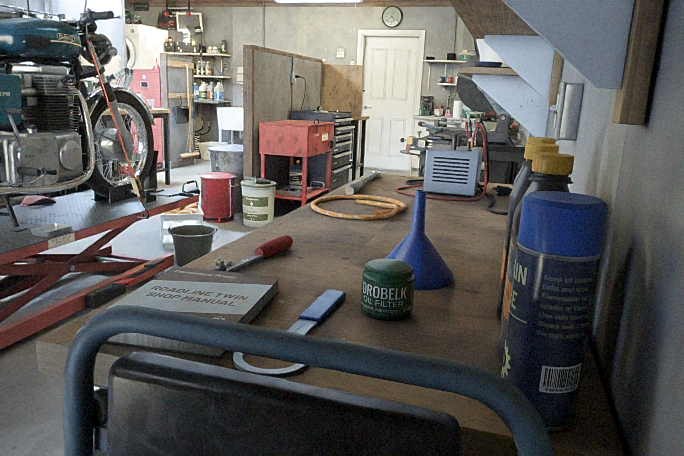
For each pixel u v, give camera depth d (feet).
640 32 1.652
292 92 18.965
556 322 1.479
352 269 2.927
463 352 2.029
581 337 1.507
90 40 9.514
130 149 10.875
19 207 10.048
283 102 18.341
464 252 3.342
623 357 1.694
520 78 6.316
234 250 3.176
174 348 1.934
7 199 8.345
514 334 1.565
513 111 6.415
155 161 12.002
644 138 1.745
